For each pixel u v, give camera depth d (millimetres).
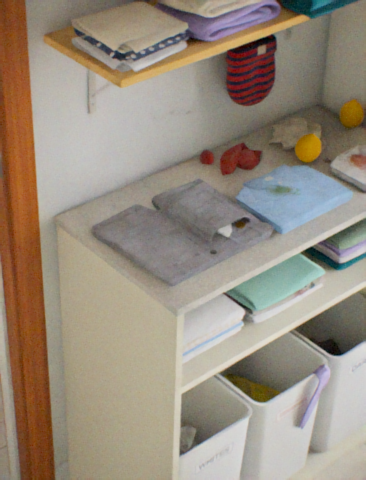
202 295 2175
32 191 2313
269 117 2779
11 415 2703
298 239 2346
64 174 2375
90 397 2610
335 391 2840
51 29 2161
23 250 2383
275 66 2697
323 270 2601
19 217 2328
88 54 2080
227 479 2668
